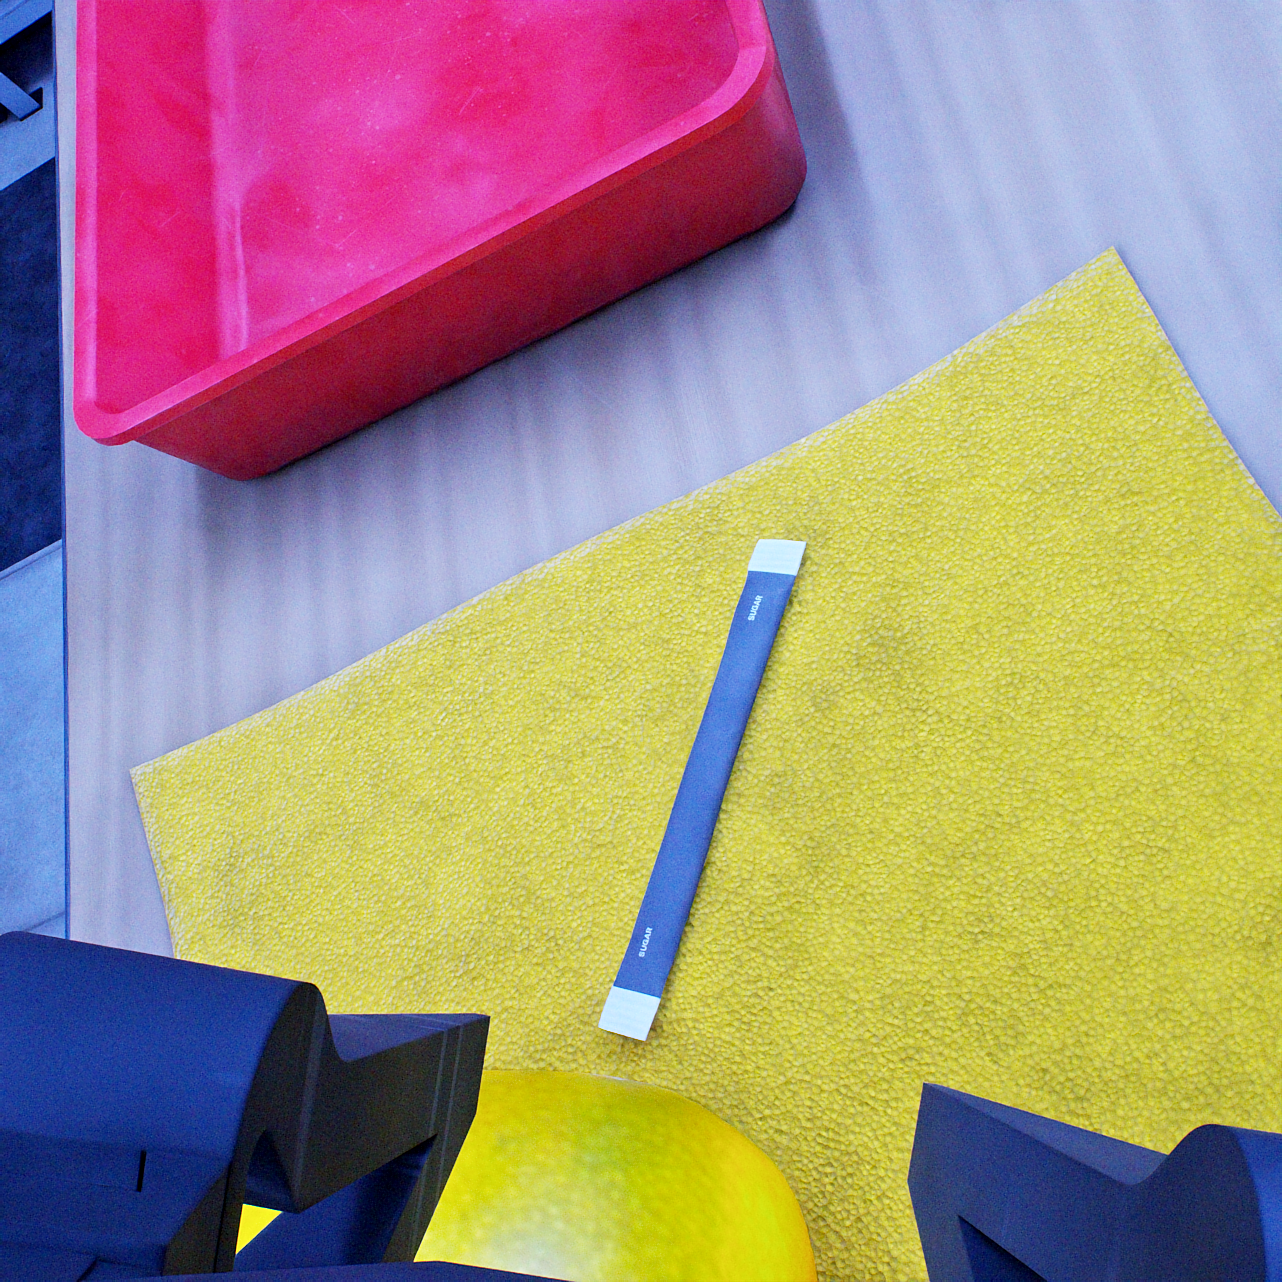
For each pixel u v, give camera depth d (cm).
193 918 43.4
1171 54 39.6
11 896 181.5
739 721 37.4
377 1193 15.4
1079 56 40.9
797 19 45.9
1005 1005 32.7
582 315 44.8
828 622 37.9
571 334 45.3
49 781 185.7
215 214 53.6
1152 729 33.5
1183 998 31.2
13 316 223.2
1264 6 38.9
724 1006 35.5
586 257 42.6
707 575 39.9
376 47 53.7
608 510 42.3
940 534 37.4
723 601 39.5
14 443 212.3
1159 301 37.2
